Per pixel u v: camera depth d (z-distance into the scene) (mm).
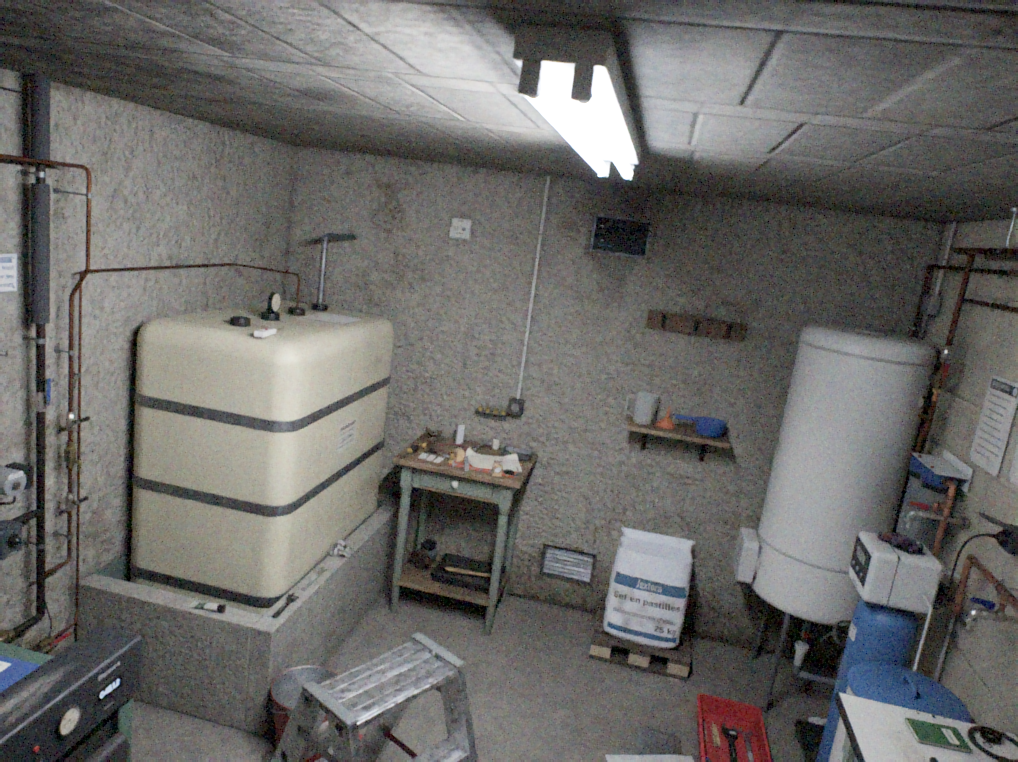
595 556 4029
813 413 3152
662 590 3509
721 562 3863
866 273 3469
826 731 2762
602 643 3609
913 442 3135
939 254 3373
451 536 4172
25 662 1751
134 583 2935
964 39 789
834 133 1452
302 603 2960
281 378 2802
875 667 2483
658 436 3817
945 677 2619
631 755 2989
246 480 2901
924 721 2100
